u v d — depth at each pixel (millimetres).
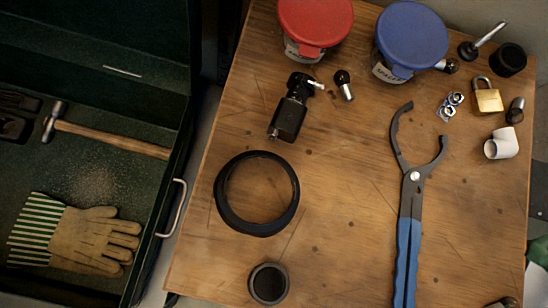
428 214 550
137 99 850
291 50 541
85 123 959
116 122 971
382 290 513
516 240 560
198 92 1028
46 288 753
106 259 859
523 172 590
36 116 945
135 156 957
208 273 486
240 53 569
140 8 644
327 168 545
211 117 1016
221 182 479
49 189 908
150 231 732
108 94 864
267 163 533
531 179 1571
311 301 496
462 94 609
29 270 859
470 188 570
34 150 925
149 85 747
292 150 543
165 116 912
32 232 850
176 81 757
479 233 554
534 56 649
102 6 662
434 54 527
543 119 1654
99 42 756
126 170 945
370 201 542
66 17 716
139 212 925
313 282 502
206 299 478
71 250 855
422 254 534
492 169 584
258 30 583
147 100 841
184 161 913
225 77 991
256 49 575
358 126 568
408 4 541
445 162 575
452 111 582
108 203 920
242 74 561
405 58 519
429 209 552
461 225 553
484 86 619
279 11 506
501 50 613
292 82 537
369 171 553
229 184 518
